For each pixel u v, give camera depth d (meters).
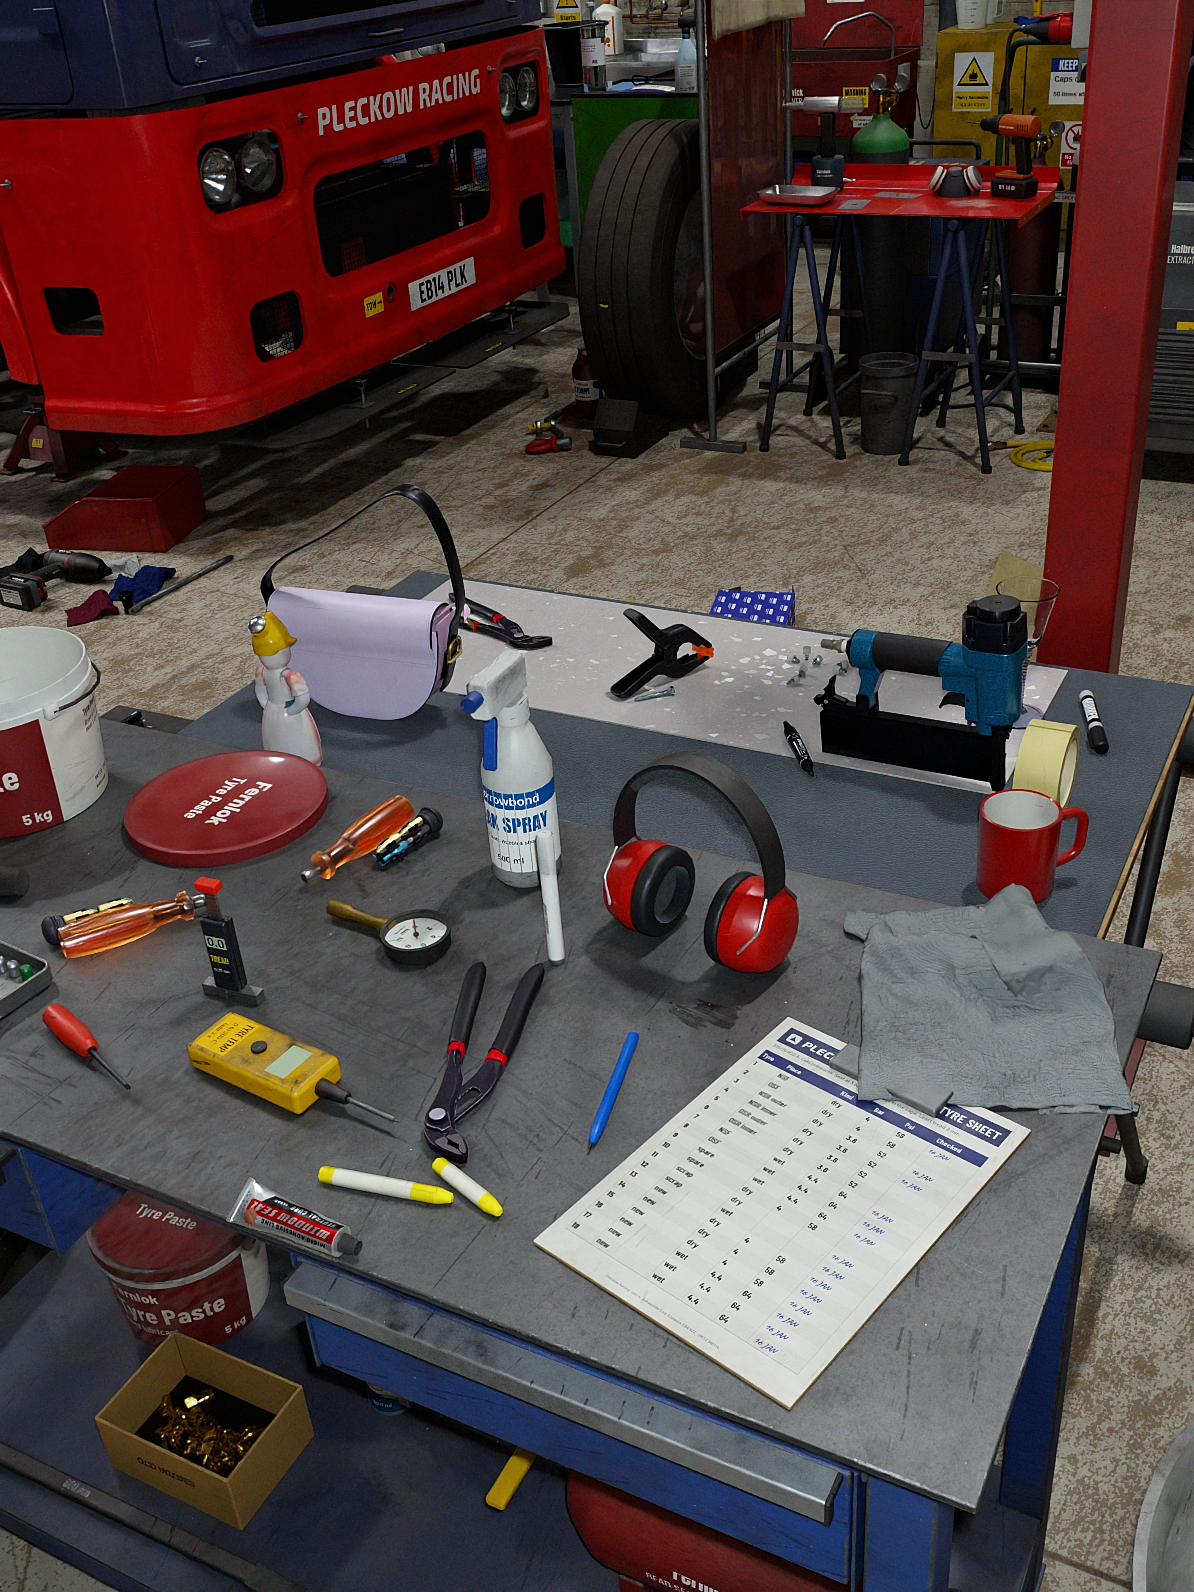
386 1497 1.785
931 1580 1.035
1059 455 1.992
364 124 4.789
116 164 4.168
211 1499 1.756
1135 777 1.777
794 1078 1.258
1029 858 1.539
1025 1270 1.079
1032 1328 1.036
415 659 1.947
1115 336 1.888
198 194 4.284
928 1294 1.066
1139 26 1.716
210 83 4.295
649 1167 1.182
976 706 1.711
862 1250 1.098
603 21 7.391
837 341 6.499
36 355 4.574
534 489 5.168
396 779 1.884
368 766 1.917
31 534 5.111
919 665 1.722
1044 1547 1.849
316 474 5.449
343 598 1.967
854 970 1.381
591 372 5.746
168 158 4.191
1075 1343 2.097
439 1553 1.721
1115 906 1.583
